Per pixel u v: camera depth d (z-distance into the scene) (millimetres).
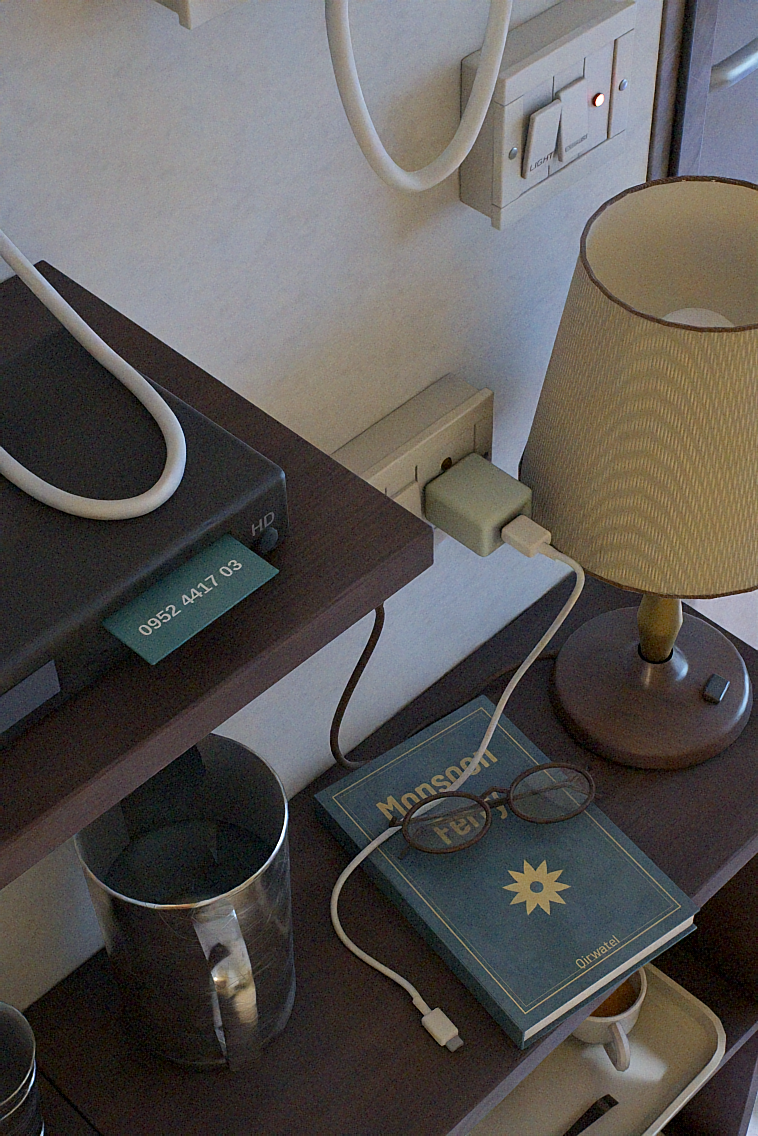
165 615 592
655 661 1157
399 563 647
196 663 612
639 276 1038
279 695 1074
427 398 1011
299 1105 1003
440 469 1013
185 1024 976
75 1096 1010
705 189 987
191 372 710
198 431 635
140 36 737
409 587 1118
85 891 1033
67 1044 1031
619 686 1164
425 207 931
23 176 731
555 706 1177
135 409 643
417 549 651
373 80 852
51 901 1014
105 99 741
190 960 927
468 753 1137
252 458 625
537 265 1034
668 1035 1404
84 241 774
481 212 941
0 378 656
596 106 938
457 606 1174
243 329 878
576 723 1159
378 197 900
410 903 1065
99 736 592
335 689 1117
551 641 1223
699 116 1074
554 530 1019
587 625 1209
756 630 1877
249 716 1062
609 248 1003
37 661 575
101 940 1072
